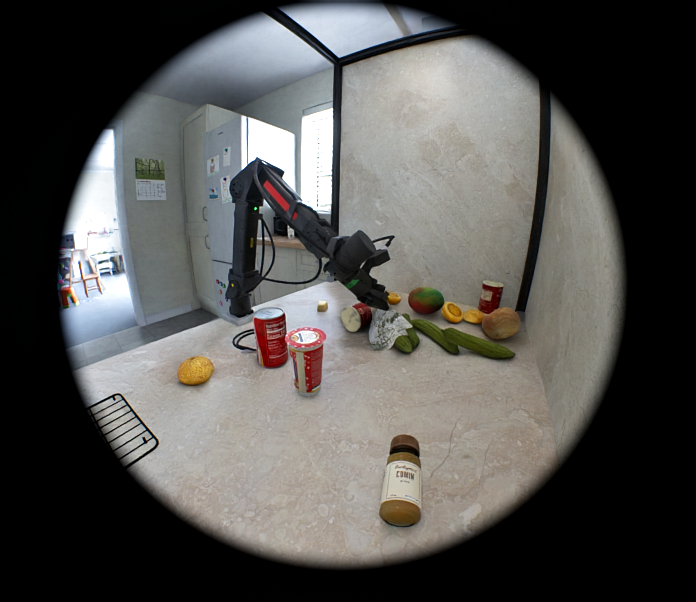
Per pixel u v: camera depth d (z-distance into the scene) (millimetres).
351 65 869
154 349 495
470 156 731
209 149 1763
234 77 1695
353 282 514
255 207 582
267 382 423
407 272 965
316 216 505
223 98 2049
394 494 197
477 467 254
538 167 616
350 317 637
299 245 1435
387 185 926
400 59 758
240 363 476
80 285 3342
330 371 466
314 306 818
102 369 392
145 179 1893
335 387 419
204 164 1846
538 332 519
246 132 1562
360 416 352
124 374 392
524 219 685
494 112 648
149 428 286
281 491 230
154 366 433
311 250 499
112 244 4464
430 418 345
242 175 517
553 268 485
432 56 694
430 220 865
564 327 362
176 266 2345
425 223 878
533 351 523
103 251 4026
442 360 505
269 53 1418
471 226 788
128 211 1828
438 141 776
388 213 952
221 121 1890
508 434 298
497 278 775
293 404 373
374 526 194
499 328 533
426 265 914
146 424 291
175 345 522
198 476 232
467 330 650
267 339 443
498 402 367
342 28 1179
